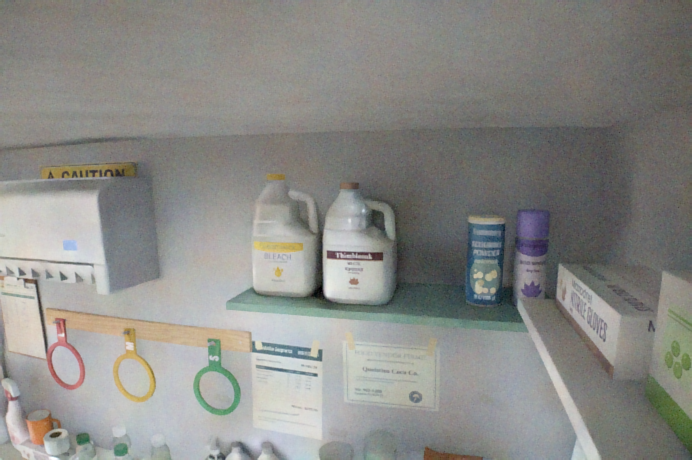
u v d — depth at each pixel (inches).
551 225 37.38
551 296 38.24
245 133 42.01
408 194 40.01
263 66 16.05
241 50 13.86
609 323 15.24
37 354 54.89
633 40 11.95
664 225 24.77
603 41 12.29
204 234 45.86
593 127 35.36
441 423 42.55
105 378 52.65
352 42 13.20
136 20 10.57
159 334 48.55
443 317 31.02
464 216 39.08
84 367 51.15
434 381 42.03
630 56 13.67
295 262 35.48
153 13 10.18
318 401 45.46
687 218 22.02
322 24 11.53
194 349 48.40
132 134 40.23
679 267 22.76
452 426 42.32
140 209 44.67
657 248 25.64
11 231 42.41
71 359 53.74
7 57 12.57
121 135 40.75
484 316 31.13
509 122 33.71
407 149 39.43
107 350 51.80
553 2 9.60
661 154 25.19
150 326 48.70
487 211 38.53
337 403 45.01
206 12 10.36
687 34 10.87
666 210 24.54
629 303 15.54
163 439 48.07
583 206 36.49
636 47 12.61
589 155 35.77
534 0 9.56
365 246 33.04
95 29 10.97
